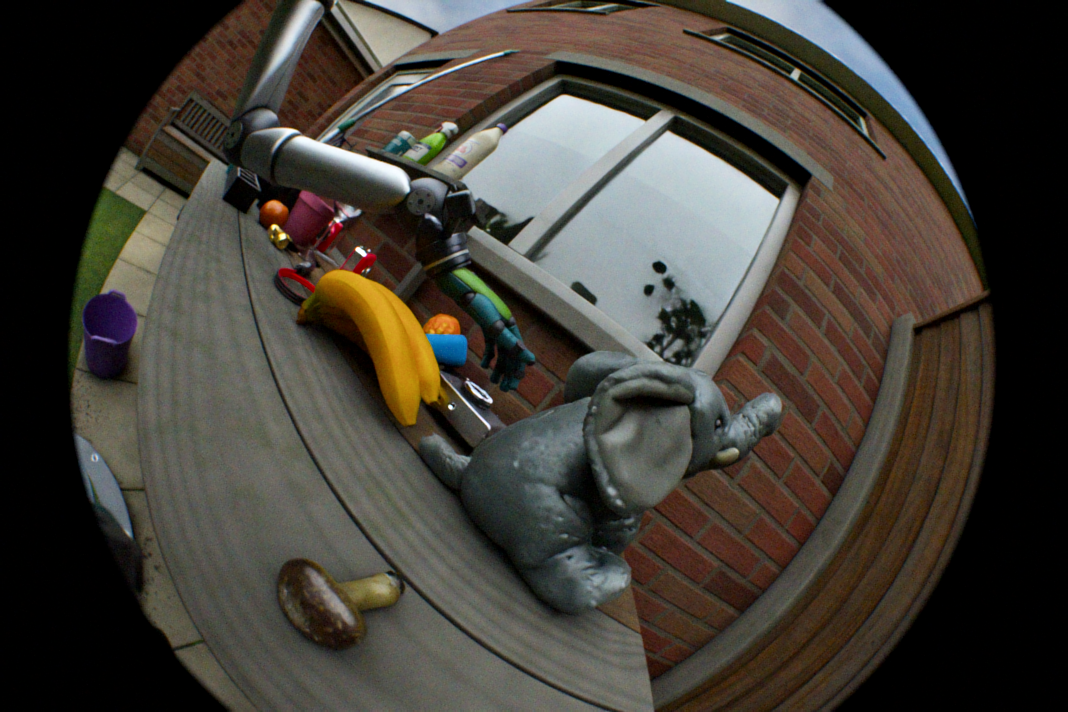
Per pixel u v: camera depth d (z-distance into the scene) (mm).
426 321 655
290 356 184
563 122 938
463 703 54
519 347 334
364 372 282
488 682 71
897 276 381
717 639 362
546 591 149
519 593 153
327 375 214
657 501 161
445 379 326
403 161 575
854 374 418
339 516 113
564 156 1799
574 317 553
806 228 502
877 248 419
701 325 1936
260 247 264
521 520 163
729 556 430
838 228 473
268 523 73
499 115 872
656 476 166
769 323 500
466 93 848
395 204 261
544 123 955
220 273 149
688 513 474
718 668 278
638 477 157
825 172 496
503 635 108
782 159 575
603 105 926
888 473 248
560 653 112
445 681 62
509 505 169
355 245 766
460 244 303
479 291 319
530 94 875
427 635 83
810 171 512
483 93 823
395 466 193
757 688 148
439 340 474
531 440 196
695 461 185
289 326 213
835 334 450
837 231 473
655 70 706
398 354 216
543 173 1871
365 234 765
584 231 2243
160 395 50
